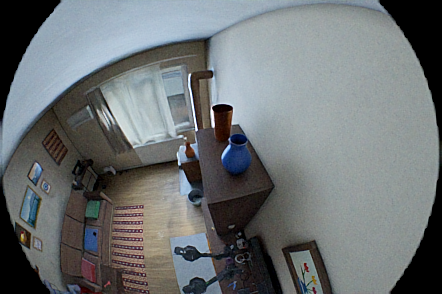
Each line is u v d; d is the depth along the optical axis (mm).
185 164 2155
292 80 304
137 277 1172
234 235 1296
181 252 1138
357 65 97
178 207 2276
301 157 349
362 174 144
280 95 385
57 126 1184
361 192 144
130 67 1406
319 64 190
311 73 226
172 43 1257
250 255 764
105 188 2445
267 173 596
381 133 92
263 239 740
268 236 656
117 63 1257
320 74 201
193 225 2034
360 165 150
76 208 1285
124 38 346
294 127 358
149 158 2728
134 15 161
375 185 108
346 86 146
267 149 566
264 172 601
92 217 1433
